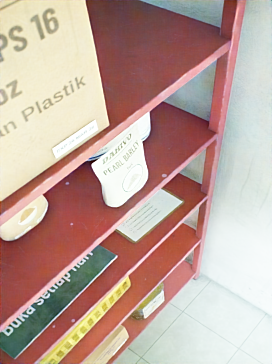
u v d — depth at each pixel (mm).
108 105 753
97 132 709
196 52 831
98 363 1742
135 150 912
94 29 896
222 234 1689
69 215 983
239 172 1282
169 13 917
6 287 883
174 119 1153
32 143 608
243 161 1227
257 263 1698
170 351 1980
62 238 947
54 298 1207
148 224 1342
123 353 1986
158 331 2039
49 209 996
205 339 2005
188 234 1743
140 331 1933
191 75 811
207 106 1136
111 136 723
